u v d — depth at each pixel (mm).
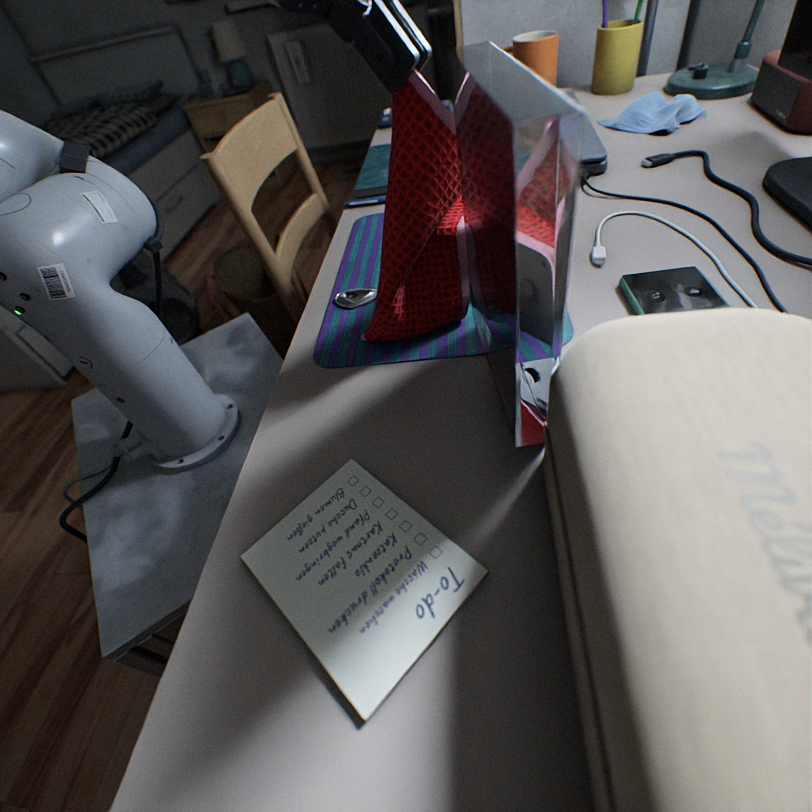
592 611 156
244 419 593
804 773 104
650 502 157
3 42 2443
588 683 159
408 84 289
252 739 213
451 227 354
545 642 222
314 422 351
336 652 230
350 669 224
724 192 498
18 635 1041
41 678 965
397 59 273
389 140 804
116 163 2067
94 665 967
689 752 113
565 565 205
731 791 105
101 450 595
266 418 363
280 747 209
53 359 1662
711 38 978
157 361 470
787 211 453
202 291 2044
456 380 359
